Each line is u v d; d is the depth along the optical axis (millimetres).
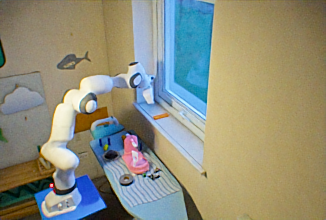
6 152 2644
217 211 1607
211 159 1534
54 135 1513
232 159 1367
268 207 1220
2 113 2483
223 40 1223
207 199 1676
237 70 1190
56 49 2507
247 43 1104
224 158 1424
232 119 1295
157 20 2042
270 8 973
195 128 1906
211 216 1682
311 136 949
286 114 1019
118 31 2329
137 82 1832
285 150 1062
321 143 922
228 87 1267
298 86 948
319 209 990
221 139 1408
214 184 1567
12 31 2287
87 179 1912
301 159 1007
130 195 1744
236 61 1182
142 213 1624
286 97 1001
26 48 2388
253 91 1137
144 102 2345
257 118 1153
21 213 2669
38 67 2497
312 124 935
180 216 1605
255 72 1103
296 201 1074
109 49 2652
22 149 2707
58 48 2511
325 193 953
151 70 2266
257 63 1083
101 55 2728
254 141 1200
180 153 1768
